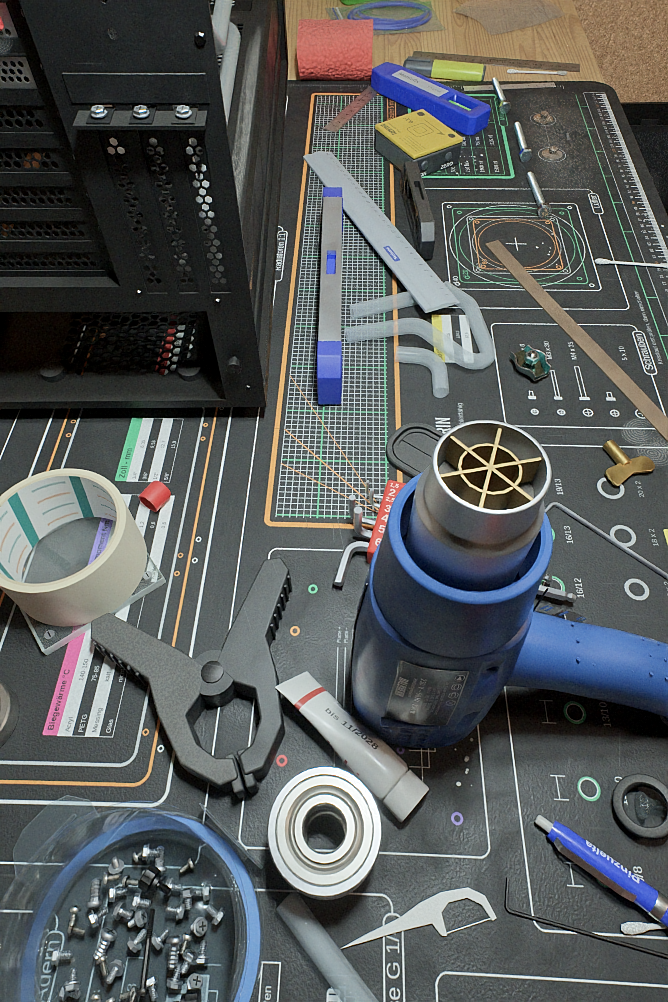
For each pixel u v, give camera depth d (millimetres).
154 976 297
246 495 462
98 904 312
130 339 554
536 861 333
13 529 405
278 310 574
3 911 323
